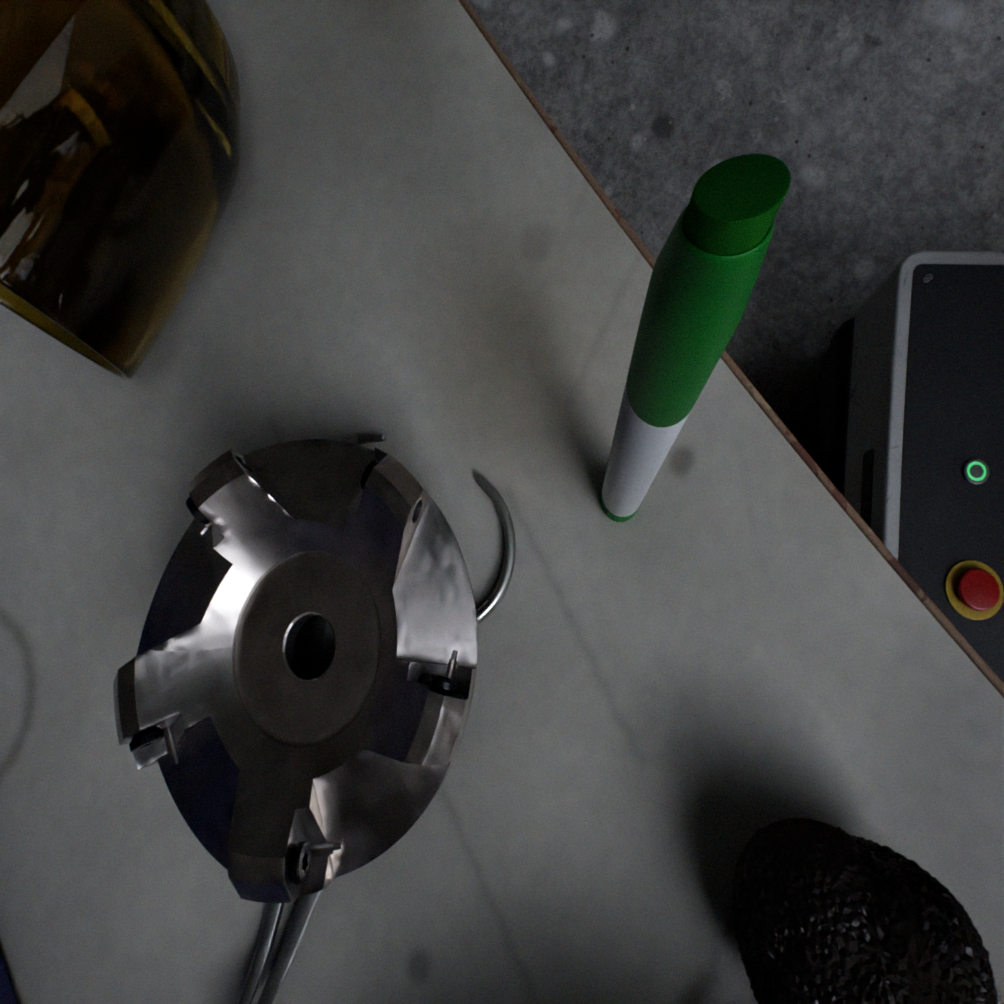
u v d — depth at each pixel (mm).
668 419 101
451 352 208
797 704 180
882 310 741
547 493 197
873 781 175
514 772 187
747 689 182
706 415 194
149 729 154
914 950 132
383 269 215
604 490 175
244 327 218
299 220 221
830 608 182
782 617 183
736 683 183
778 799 177
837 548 184
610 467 150
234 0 235
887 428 698
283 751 157
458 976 182
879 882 141
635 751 183
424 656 155
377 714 153
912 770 175
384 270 215
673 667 185
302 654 189
